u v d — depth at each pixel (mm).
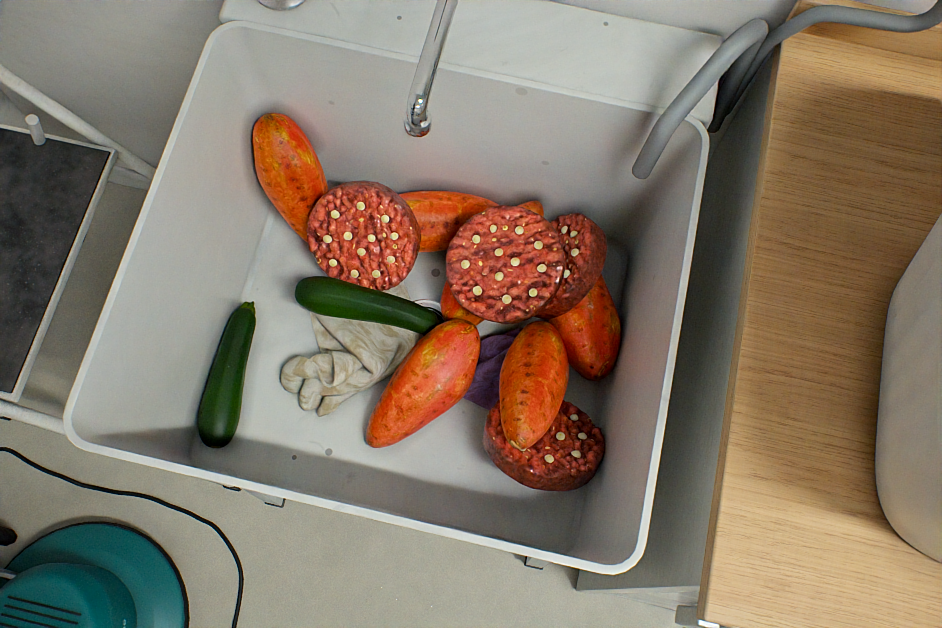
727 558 749
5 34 1370
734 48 845
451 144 1083
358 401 1141
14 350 1246
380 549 1612
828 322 819
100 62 1385
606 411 1098
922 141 883
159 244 922
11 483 1635
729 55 845
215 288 1090
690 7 961
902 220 854
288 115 1106
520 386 1003
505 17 967
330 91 1035
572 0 995
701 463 880
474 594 1590
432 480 1110
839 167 872
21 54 1421
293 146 1080
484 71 945
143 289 907
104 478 1642
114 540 1534
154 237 908
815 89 900
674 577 886
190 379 1071
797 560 750
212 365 1130
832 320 820
